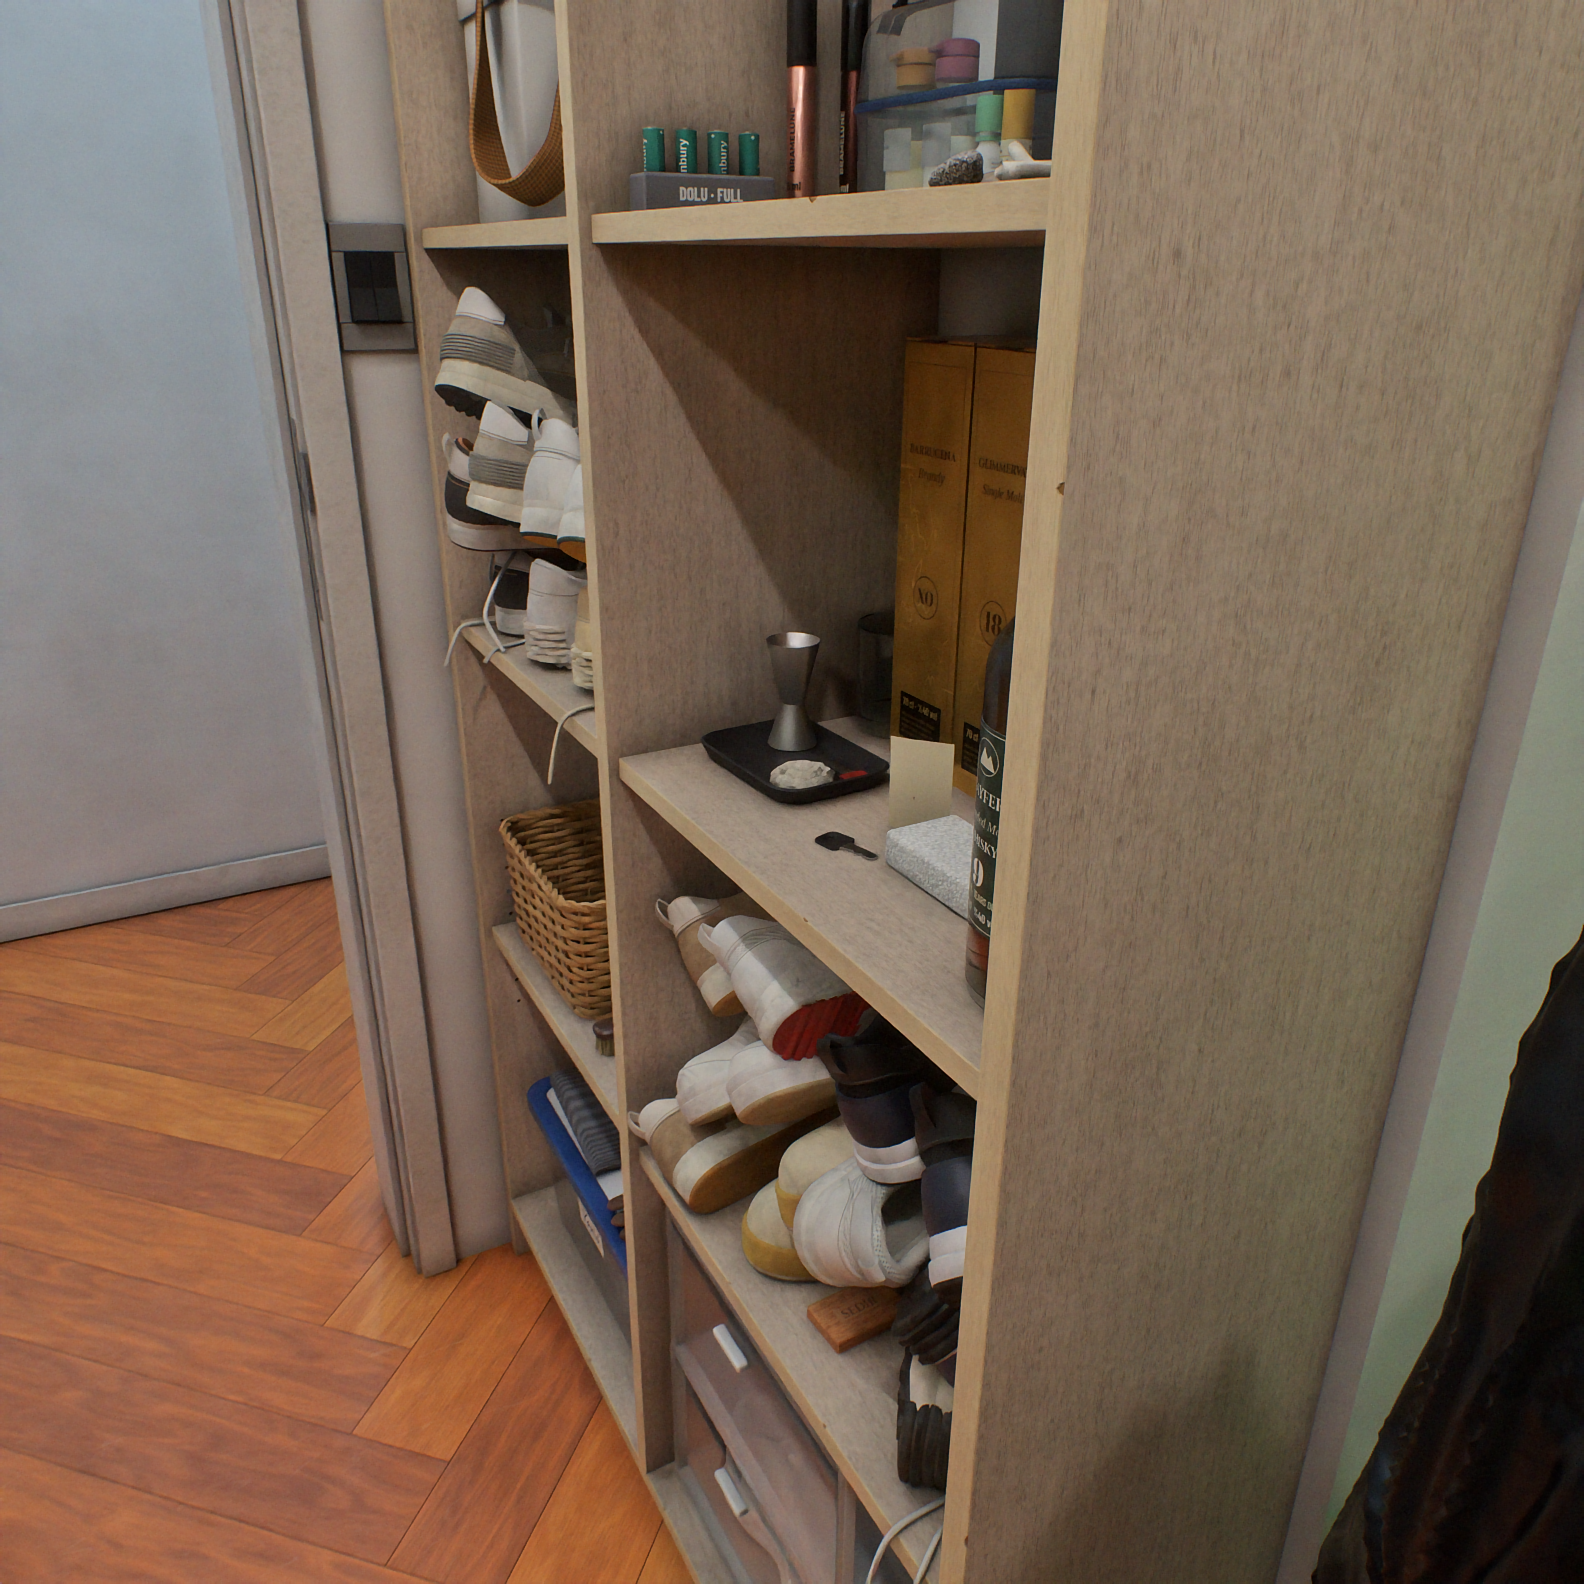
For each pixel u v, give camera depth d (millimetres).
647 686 1007
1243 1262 749
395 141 1238
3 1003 2350
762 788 940
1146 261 459
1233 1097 681
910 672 989
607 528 944
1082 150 436
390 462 1341
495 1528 1382
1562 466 608
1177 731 556
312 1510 1400
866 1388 921
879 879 819
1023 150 517
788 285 946
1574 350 593
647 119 855
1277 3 448
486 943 1566
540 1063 1669
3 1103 2072
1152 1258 698
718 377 944
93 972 2455
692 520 975
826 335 975
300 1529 1379
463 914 1570
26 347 2237
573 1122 1537
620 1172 1483
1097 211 442
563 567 1329
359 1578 1328
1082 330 456
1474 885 690
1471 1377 383
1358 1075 737
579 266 869
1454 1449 378
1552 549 619
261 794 2714
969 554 894
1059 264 456
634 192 850
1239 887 618
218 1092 2104
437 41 1199
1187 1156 679
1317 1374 850
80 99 2152
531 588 1213
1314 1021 694
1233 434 510
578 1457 1465
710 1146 1073
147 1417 1511
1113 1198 659
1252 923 634
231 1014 2322
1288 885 637
